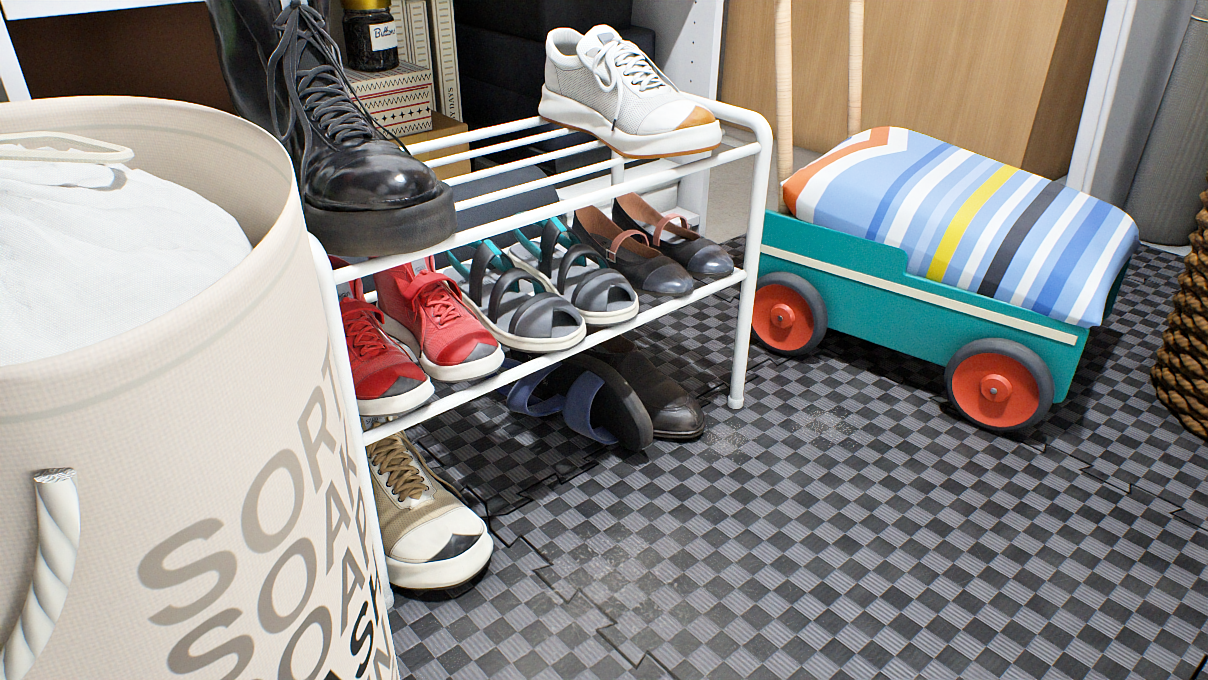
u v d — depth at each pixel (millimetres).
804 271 1182
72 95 1261
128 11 1265
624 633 800
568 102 960
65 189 444
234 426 361
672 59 1457
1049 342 1009
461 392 788
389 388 729
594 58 904
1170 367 1124
